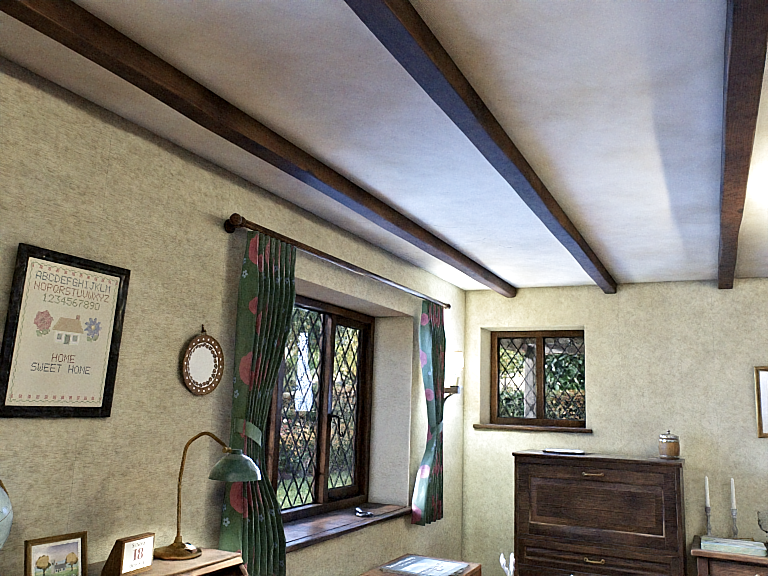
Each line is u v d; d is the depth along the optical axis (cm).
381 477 374.0
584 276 403.5
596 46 149.1
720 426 384.1
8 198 162.7
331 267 301.3
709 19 137.4
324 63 160.7
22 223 165.8
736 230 268.5
